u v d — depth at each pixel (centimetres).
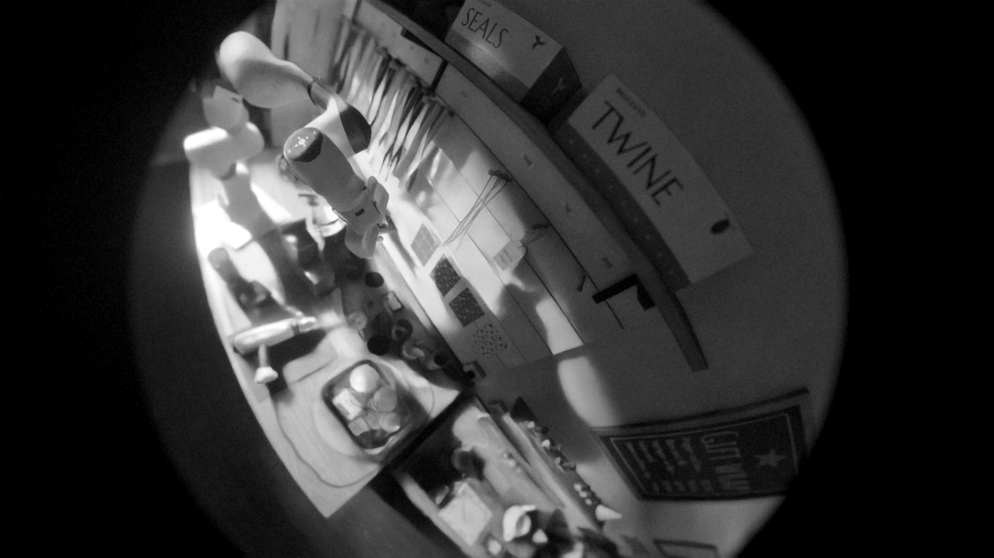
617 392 51.8
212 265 45.9
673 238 21.4
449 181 58.3
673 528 52.7
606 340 49.1
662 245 22.4
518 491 88.0
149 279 71.6
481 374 83.8
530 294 55.9
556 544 104.4
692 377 38.3
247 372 49.6
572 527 98.0
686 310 35.8
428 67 47.1
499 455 92.4
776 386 26.7
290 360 59.7
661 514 54.6
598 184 24.6
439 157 57.2
